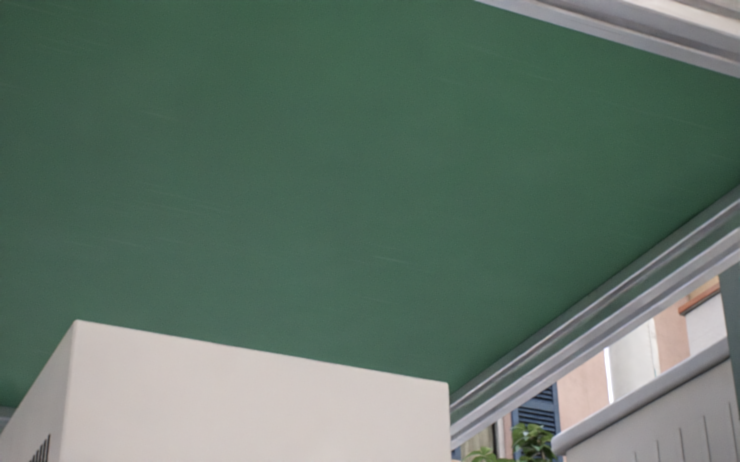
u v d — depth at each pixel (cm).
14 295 141.7
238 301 143.7
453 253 134.8
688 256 128.3
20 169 119.6
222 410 81.7
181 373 81.6
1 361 156.8
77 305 144.0
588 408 1250.6
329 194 124.2
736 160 120.0
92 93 109.5
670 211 127.9
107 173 120.4
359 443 84.8
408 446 86.2
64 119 112.7
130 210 126.3
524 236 131.9
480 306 145.6
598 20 95.3
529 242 133.0
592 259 136.3
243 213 127.1
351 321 148.5
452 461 1154.7
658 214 128.4
